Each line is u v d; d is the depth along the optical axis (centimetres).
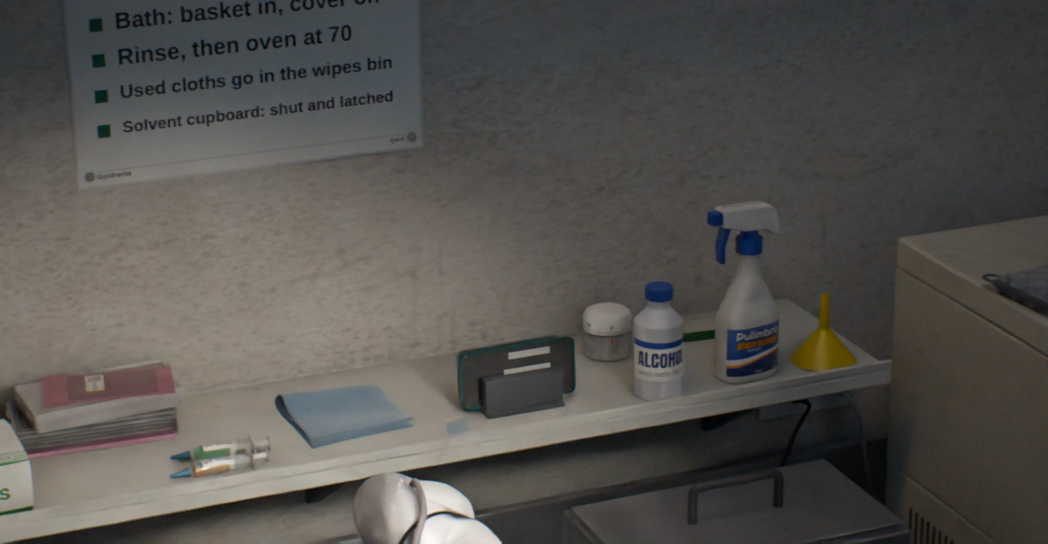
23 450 237.6
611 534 246.5
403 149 268.7
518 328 282.9
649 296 261.6
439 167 271.6
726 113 284.8
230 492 243.7
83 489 243.2
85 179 254.5
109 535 270.0
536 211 278.7
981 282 262.0
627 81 277.9
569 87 275.0
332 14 259.8
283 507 278.0
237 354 269.1
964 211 304.1
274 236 266.1
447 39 266.7
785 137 289.4
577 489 294.0
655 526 248.3
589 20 273.2
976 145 301.5
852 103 291.7
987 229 280.1
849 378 271.2
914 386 278.7
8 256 254.2
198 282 264.2
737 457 302.4
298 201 265.9
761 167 289.4
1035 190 307.7
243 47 256.9
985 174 303.5
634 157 281.7
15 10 245.8
